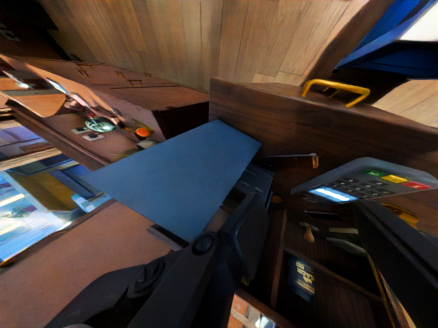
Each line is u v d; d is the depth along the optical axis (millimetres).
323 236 471
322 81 201
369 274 386
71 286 294
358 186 169
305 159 192
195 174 125
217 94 186
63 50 1419
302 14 466
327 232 420
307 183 239
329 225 369
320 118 146
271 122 181
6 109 833
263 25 535
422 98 492
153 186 102
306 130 166
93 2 805
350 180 166
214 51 704
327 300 341
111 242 371
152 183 103
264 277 307
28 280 291
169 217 91
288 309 289
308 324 268
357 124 134
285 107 155
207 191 117
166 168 117
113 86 569
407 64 348
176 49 797
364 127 133
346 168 167
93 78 612
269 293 264
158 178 108
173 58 858
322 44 502
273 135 198
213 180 128
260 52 612
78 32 1082
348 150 161
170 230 86
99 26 931
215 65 763
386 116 200
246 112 187
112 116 557
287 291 342
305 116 152
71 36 1165
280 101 152
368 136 138
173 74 965
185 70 888
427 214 182
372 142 141
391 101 538
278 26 517
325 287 362
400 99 521
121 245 369
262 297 268
